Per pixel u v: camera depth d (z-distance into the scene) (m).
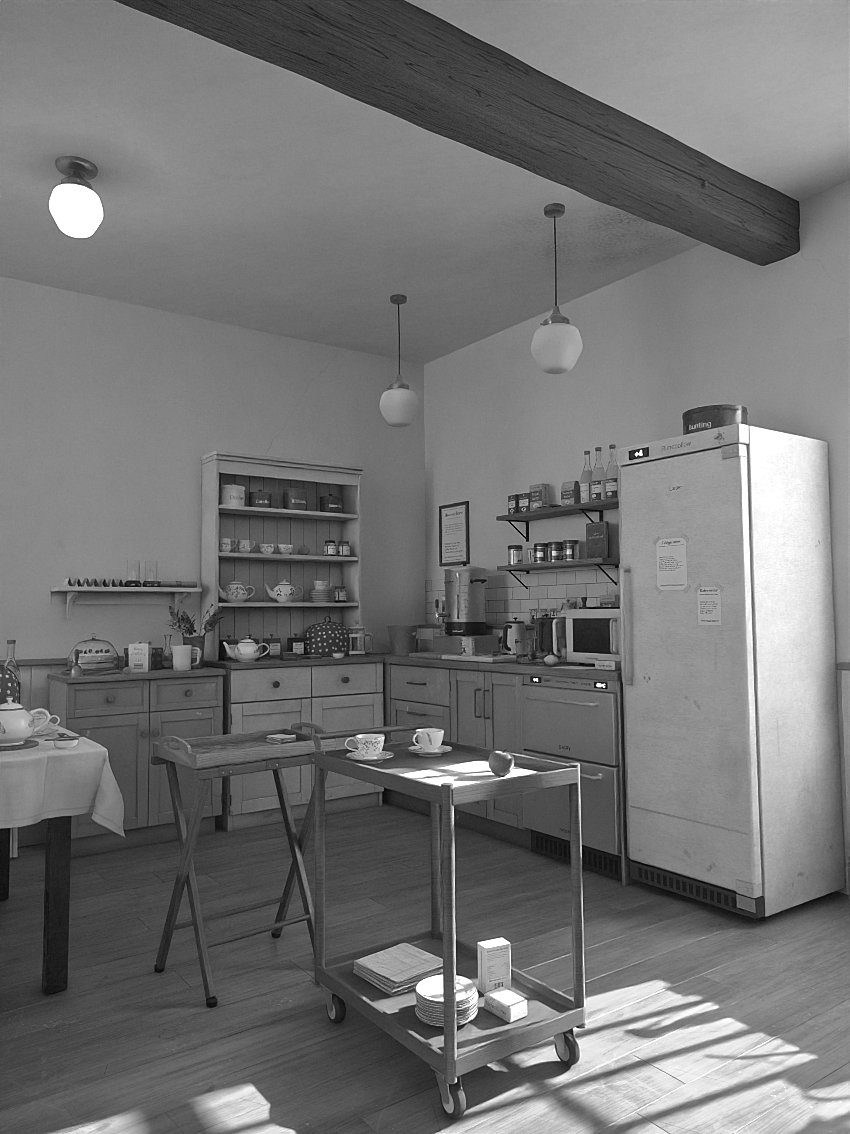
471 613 4.947
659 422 4.247
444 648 5.005
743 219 3.412
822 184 3.525
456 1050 1.905
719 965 2.737
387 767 2.322
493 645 4.996
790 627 3.279
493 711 4.264
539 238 3.985
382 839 4.284
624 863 3.536
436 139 3.152
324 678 4.831
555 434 4.857
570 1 2.460
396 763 2.383
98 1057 2.211
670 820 3.352
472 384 5.506
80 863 3.939
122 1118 1.944
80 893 3.512
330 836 4.353
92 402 4.614
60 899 2.607
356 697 4.951
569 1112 1.945
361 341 5.450
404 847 4.133
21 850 4.175
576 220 3.808
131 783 4.164
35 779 2.469
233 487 4.841
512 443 5.164
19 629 4.339
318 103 2.928
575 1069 2.124
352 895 3.438
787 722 3.230
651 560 3.462
